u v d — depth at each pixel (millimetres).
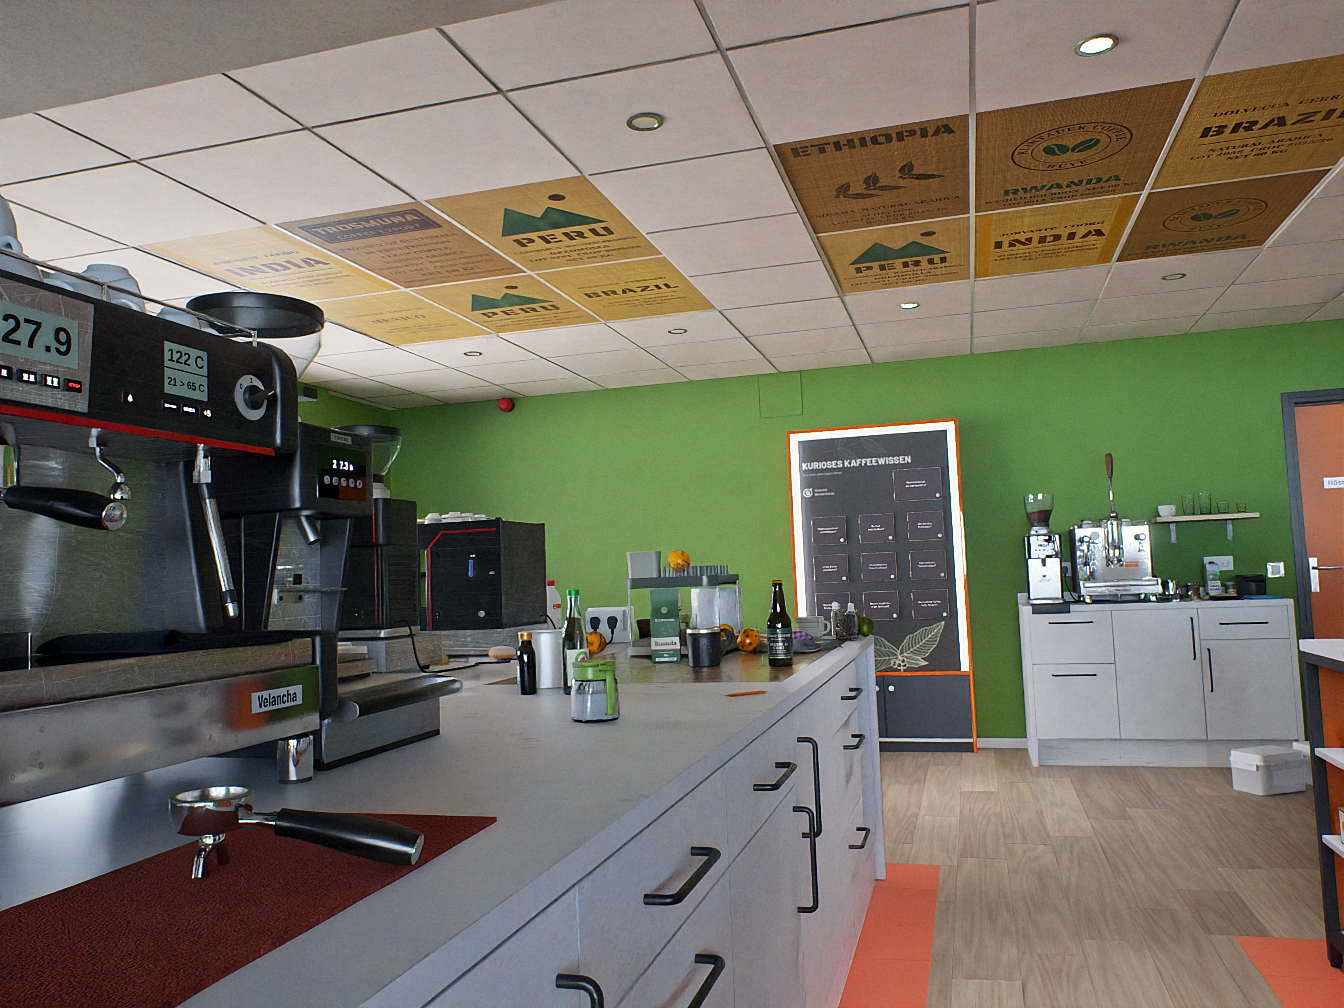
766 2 2400
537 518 7289
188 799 929
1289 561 5933
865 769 3758
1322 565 5981
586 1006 966
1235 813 4493
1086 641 5660
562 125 3003
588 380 6864
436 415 7568
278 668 1271
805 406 6791
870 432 6462
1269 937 3030
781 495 6801
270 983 652
